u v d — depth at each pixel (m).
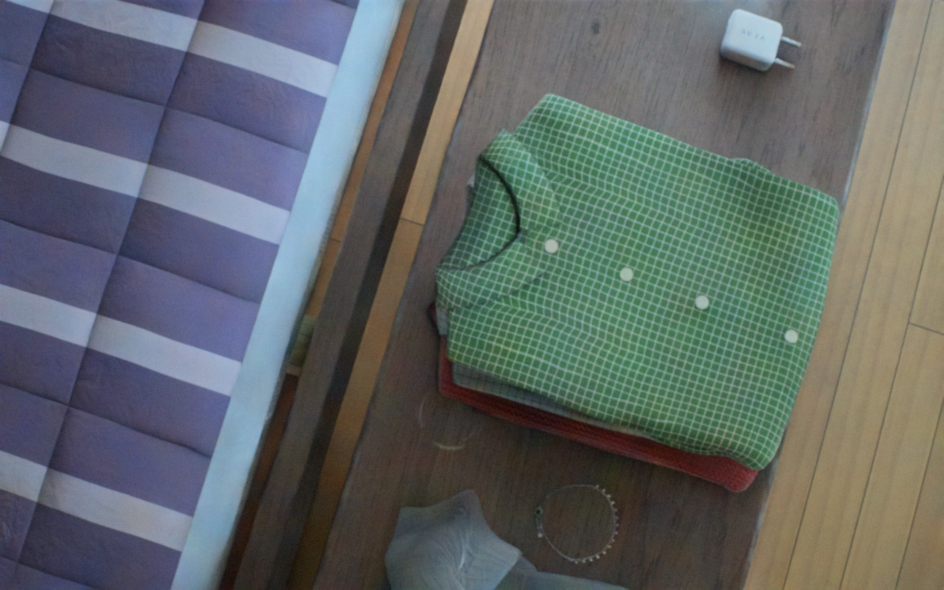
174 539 1.302
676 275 1.384
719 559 1.453
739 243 1.384
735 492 1.463
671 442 1.369
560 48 1.522
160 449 1.310
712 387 1.363
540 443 1.464
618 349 1.372
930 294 1.963
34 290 1.331
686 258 1.385
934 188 1.984
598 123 1.401
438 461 1.458
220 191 1.344
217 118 1.352
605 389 1.362
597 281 1.382
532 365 1.363
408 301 1.480
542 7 1.528
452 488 1.455
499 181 1.400
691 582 1.449
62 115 1.358
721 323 1.376
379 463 1.456
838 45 1.533
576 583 1.394
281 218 1.347
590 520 1.455
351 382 1.920
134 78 1.360
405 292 1.483
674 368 1.369
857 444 1.931
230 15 1.366
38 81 1.363
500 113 1.510
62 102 1.360
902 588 1.906
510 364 1.364
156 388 1.317
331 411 1.590
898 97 2.001
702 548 1.454
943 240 1.974
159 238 1.334
